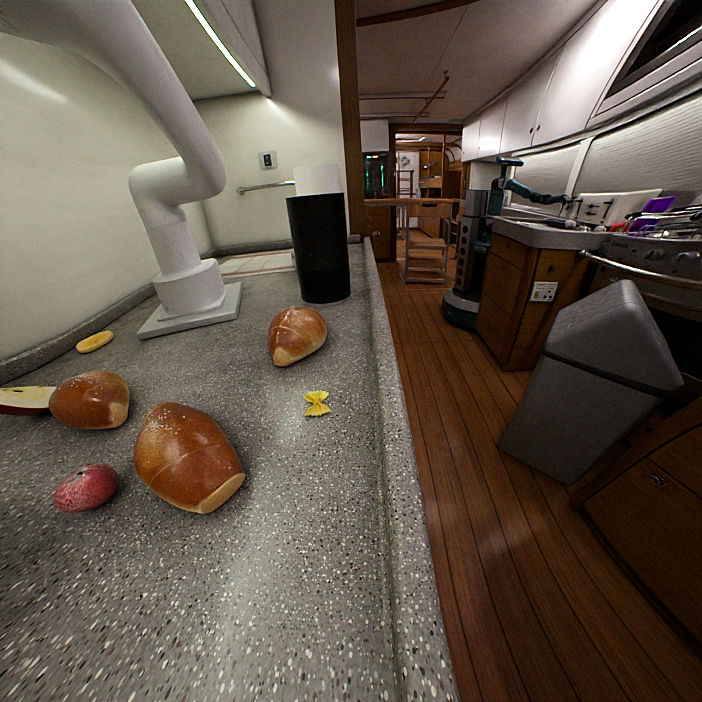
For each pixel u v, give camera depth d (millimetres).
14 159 373
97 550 153
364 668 107
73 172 436
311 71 647
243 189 814
